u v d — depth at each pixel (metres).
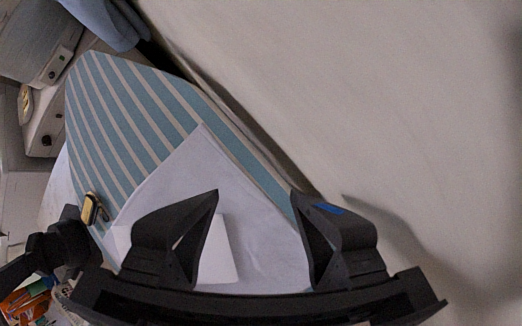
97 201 0.240
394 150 0.055
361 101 0.053
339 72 0.051
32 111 0.349
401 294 0.050
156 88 0.243
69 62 0.341
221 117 0.239
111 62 0.248
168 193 0.241
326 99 0.071
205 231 0.116
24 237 0.456
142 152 0.244
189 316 0.052
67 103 0.253
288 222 0.234
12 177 0.292
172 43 0.310
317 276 0.094
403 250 0.104
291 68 0.074
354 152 0.083
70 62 0.341
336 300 0.052
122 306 0.061
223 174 0.237
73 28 0.281
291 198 0.142
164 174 0.241
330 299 0.052
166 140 0.242
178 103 0.241
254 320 0.051
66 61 0.316
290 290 0.234
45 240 0.233
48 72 0.282
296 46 0.058
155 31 0.372
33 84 0.279
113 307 0.051
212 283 0.235
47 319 1.292
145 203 0.243
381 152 0.063
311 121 0.102
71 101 0.253
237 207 0.237
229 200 0.238
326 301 0.052
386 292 0.051
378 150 0.064
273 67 0.086
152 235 0.068
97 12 0.189
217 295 0.057
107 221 0.244
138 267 0.059
